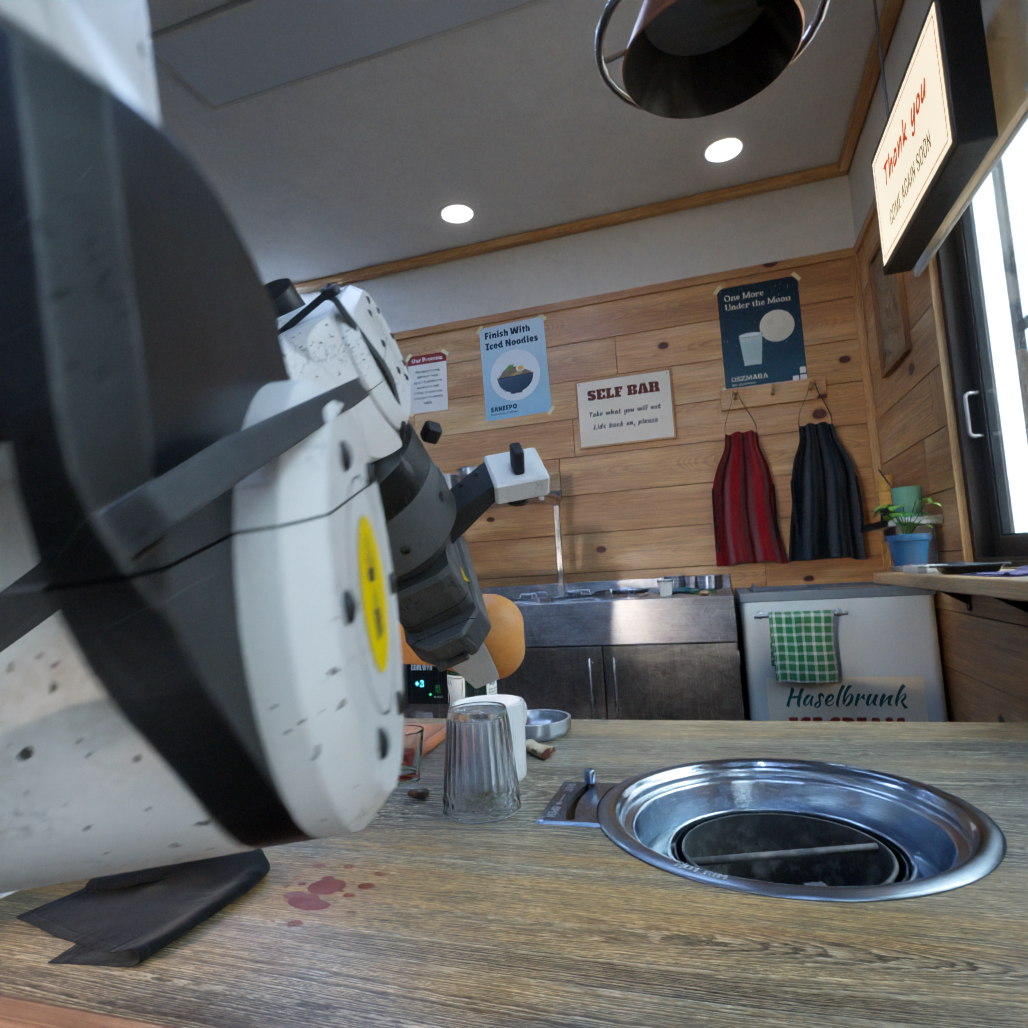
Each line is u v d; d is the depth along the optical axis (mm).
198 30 1887
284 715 81
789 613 2099
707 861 594
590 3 1899
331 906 475
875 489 2638
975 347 1786
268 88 2120
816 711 2104
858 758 748
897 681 2041
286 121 2302
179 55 1970
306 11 1846
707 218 2925
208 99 2152
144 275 66
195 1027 351
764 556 2647
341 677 85
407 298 3358
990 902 427
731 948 393
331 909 471
